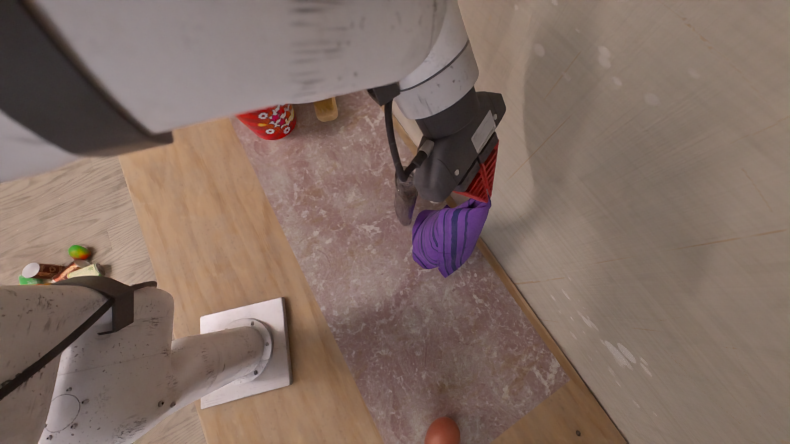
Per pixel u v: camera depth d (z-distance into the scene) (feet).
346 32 0.267
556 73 0.906
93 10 0.174
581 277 1.313
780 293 0.681
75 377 0.849
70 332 0.815
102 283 0.894
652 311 1.047
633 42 0.687
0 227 4.799
